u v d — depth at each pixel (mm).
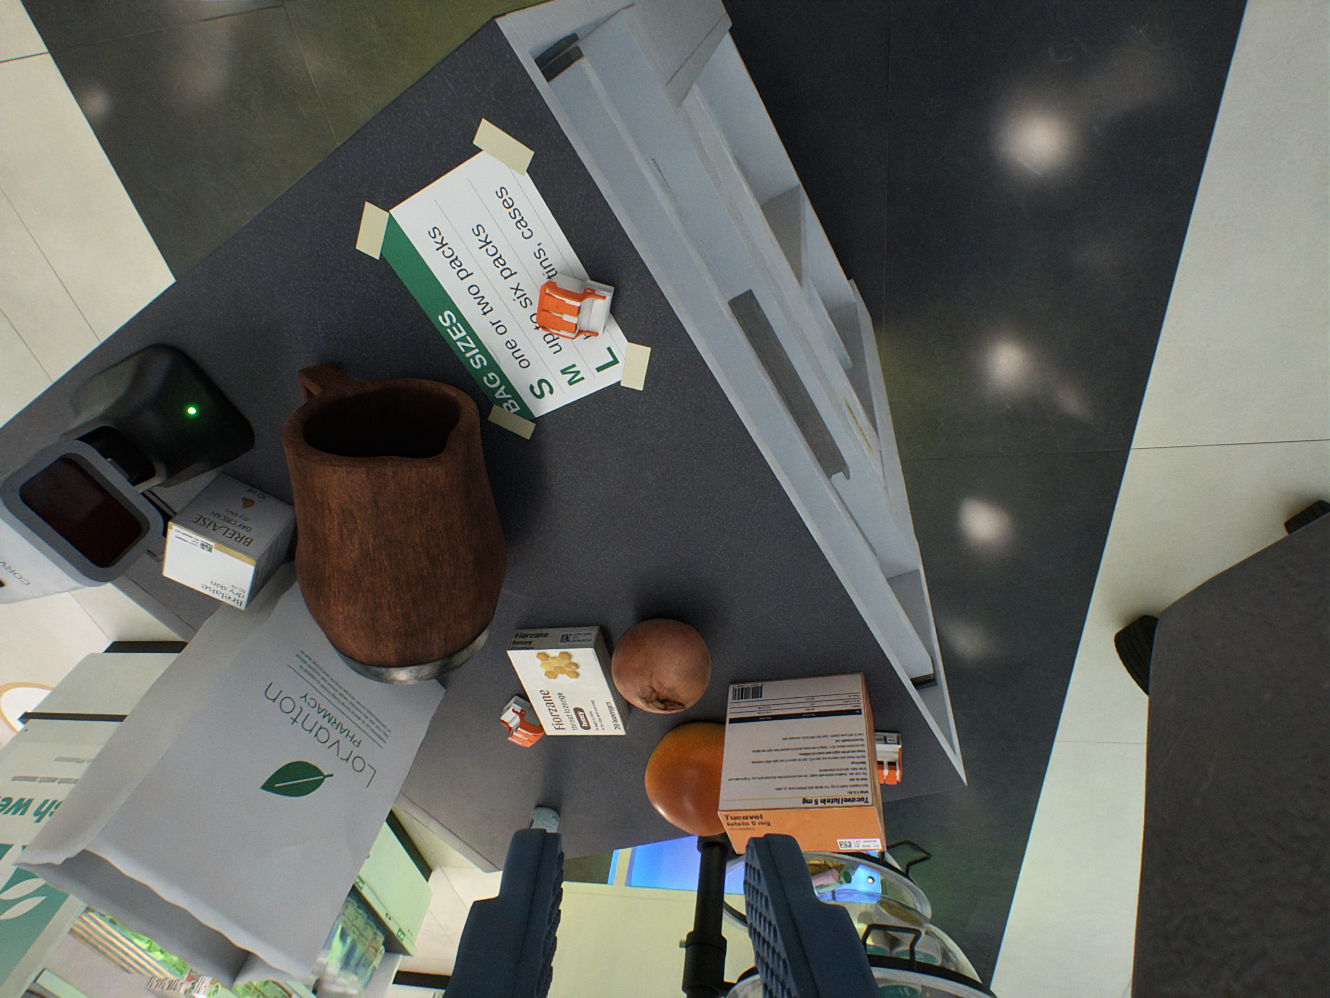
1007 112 1202
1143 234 1282
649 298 427
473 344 461
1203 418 1468
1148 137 1195
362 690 601
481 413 493
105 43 1340
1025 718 2074
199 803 469
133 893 492
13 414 1930
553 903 144
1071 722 2057
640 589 571
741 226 679
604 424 484
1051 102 1185
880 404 1092
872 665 585
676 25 756
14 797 1991
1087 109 1184
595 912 1334
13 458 584
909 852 2576
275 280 455
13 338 1778
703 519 520
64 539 368
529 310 442
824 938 128
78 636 2512
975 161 1252
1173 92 1154
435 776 785
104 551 389
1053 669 1944
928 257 1358
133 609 2373
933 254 1353
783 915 135
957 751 679
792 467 608
